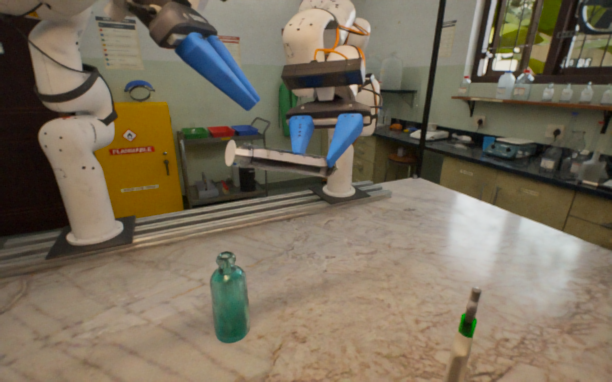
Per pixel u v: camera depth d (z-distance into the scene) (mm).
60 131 659
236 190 3174
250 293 643
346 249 818
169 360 488
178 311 590
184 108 3013
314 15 540
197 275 699
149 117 2492
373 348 517
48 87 634
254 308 602
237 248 813
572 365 492
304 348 514
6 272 678
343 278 698
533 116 2125
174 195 2786
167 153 2644
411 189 1283
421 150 1381
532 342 535
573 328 567
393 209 1079
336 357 499
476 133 2510
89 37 2506
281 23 3192
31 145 2440
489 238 890
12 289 642
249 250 804
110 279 679
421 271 729
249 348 512
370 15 3504
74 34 630
